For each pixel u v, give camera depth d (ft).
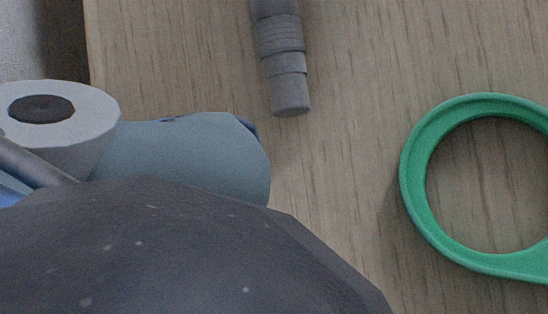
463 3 0.959
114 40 1.016
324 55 0.975
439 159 0.940
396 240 0.935
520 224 0.918
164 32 1.008
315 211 0.953
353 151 0.956
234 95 0.985
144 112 0.998
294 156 0.965
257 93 0.981
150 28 1.011
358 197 0.948
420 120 0.909
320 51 0.977
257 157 0.436
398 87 0.958
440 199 0.934
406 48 0.962
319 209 0.952
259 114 0.977
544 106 0.931
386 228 0.939
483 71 0.946
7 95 0.433
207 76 0.993
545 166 0.922
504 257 0.882
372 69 0.965
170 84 0.998
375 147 0.952
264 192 0.442
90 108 0.429
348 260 0.940
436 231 0.896
